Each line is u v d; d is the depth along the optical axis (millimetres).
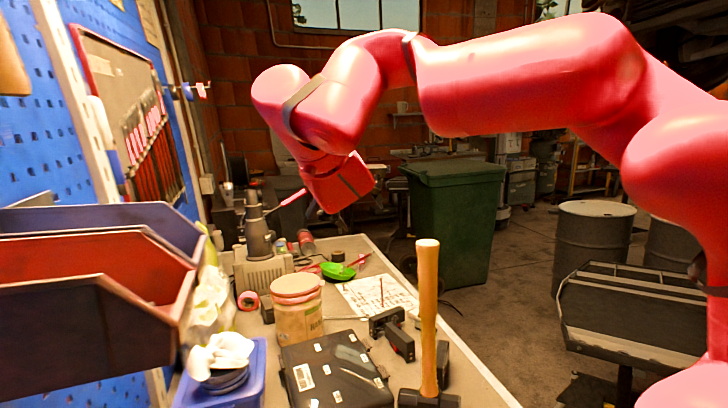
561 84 312
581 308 1561
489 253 3288
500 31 5370
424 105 379
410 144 5378
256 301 1259
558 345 2566
